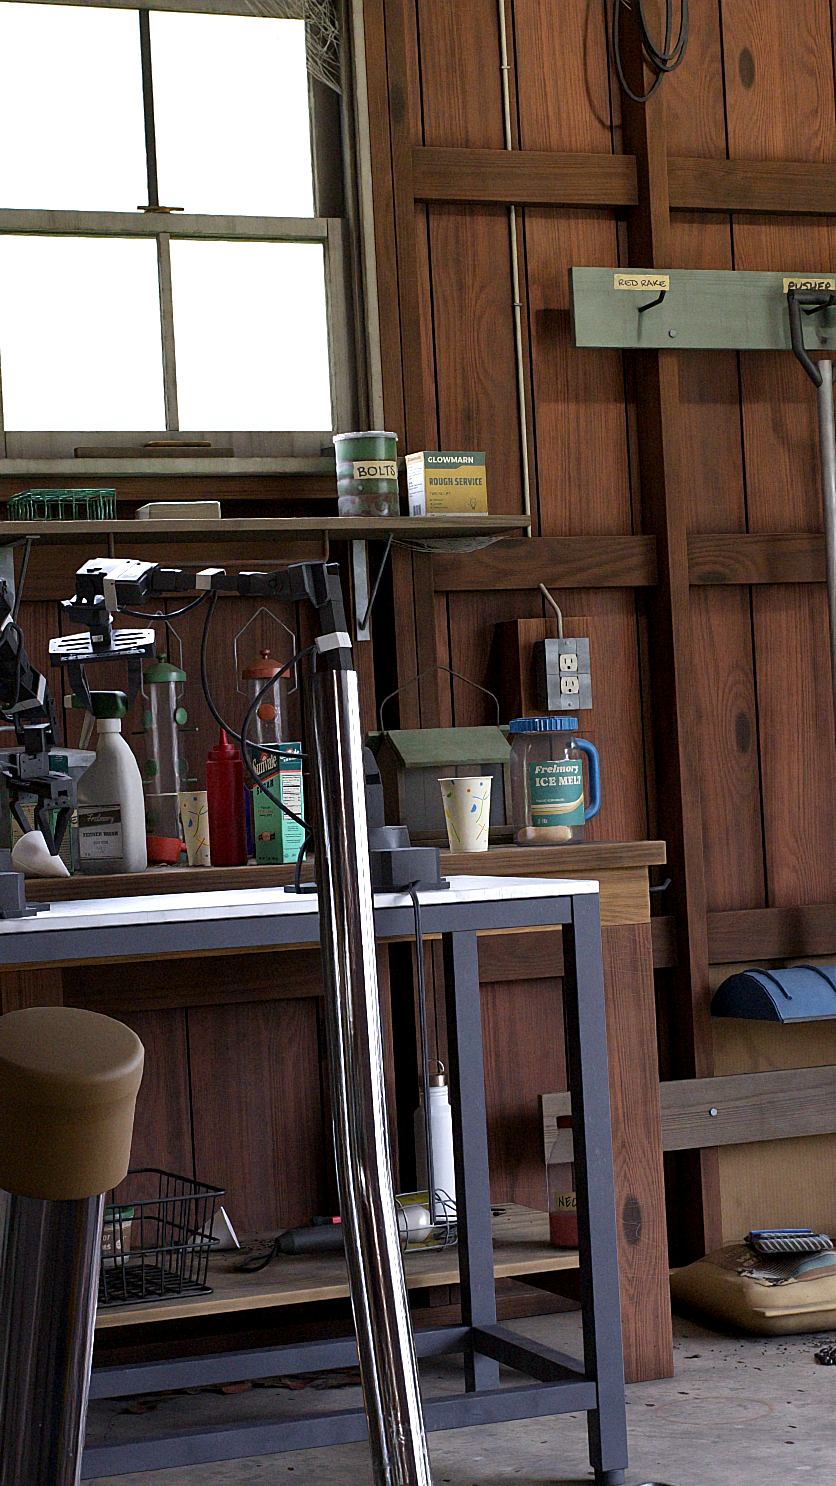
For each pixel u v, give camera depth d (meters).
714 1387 4.269
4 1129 0.520
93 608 3.985
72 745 4.702
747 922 5.132
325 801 1.110
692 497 5.168
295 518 4.556
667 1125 4.985
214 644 4.806
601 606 5.088
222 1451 3.530
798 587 5.246
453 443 4.986
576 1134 3.736
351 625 4.805
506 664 4.973
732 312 5.083
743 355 5.215
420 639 4.851
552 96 5.080
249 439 4.785
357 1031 1.095
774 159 5.253
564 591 5.061
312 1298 4.146
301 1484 3.808
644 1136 4.346
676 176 5.120
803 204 5.221
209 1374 3.982
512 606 5.021
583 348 5.089
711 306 5.066
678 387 5.163
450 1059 4.152
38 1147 0.518
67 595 4.659
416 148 4.924
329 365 4.869
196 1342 4.660
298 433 4.819
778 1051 5.193
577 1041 3.719
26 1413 0.541
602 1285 3.716
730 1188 5.146
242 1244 4.580
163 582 3.950
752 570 5.157
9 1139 0.519
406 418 4.853
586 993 3.719
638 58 5.065
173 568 4.731
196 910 3.536
